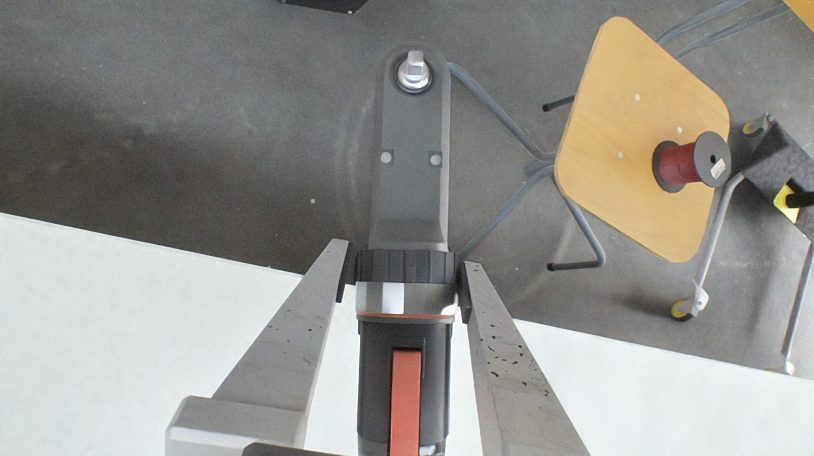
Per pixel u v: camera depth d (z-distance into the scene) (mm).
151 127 1149
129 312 298
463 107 1500
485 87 1538
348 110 1349
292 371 134
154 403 300
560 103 1558
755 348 1977
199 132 1190
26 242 280
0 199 1024
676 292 1817
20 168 1042
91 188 1091
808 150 2229
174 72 1177
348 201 1330
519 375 149
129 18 1147
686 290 1839
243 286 326
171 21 1183
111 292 295
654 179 1020
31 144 1052
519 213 1556
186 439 109
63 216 1066
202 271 316
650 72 1037
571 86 1683
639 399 460
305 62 1310
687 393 487
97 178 1097
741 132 2032
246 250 1214
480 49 1541
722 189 1966
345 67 1355
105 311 293
